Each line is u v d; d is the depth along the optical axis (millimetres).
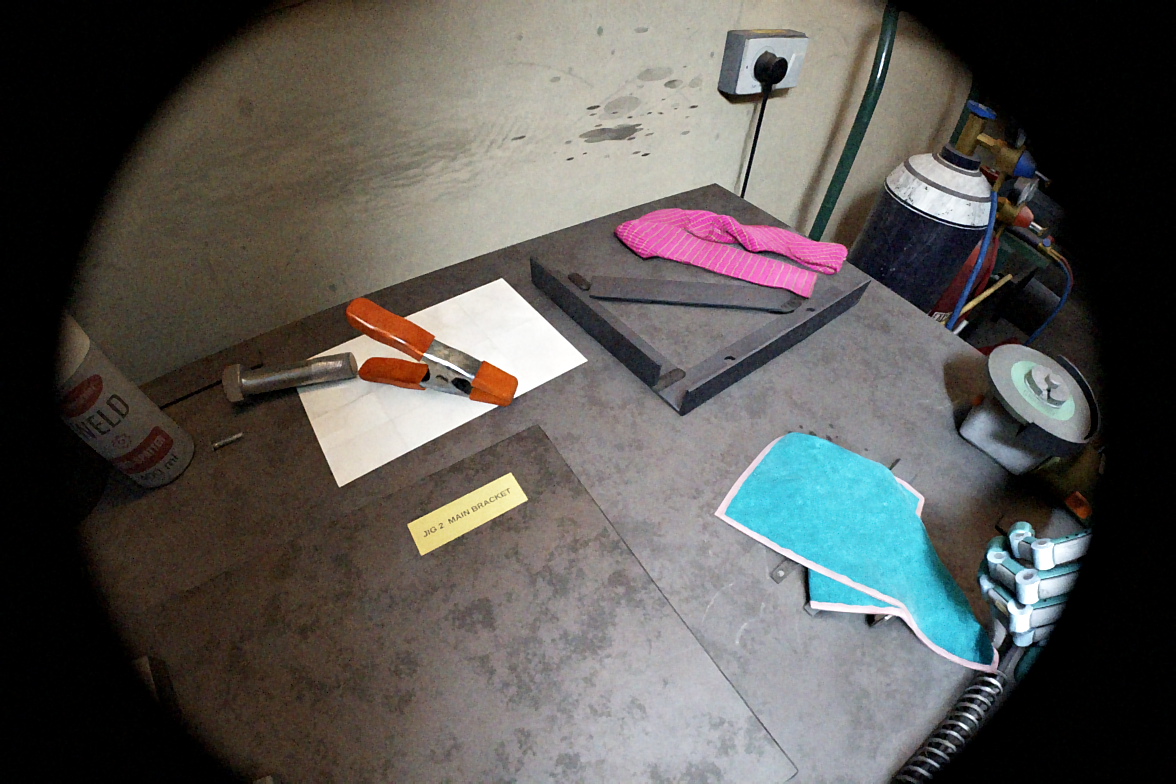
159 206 406
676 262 580
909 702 274
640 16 533
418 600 313
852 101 864
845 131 927
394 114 479
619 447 406
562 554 335
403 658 289
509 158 595
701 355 477
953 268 736
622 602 314
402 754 253
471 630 301
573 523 351
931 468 391
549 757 255
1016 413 331
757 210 669
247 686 271
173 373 460
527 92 540
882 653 296
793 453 382
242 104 389
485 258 584
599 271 567
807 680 288
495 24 461
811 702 279
